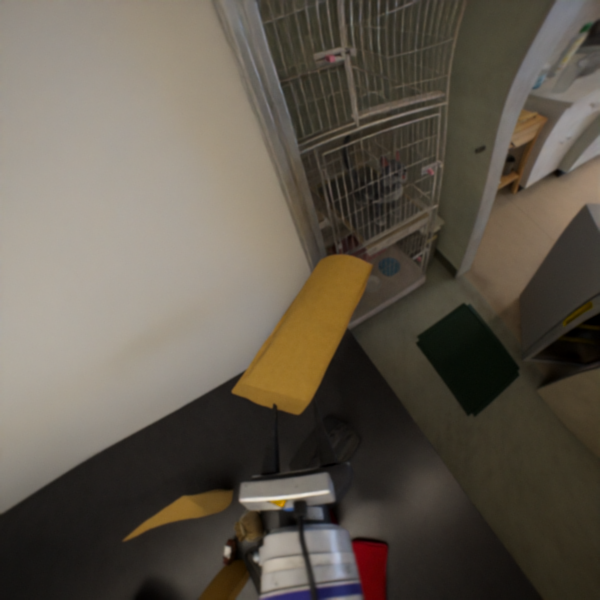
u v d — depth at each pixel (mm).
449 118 1057
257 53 287
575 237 959
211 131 379
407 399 1506
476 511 616
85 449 835
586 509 1034
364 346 1708
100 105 264
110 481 840
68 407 622
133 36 240
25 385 493
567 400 1094
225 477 811
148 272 504
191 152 388
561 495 1064
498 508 1086
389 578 581
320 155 1457
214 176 442
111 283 467
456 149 1154
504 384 1396
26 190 281
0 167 260
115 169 332
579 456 1117
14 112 239
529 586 539
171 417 946
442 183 1415
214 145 400
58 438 698
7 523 843
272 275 705
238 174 463
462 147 1108
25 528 820
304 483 240
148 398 810
